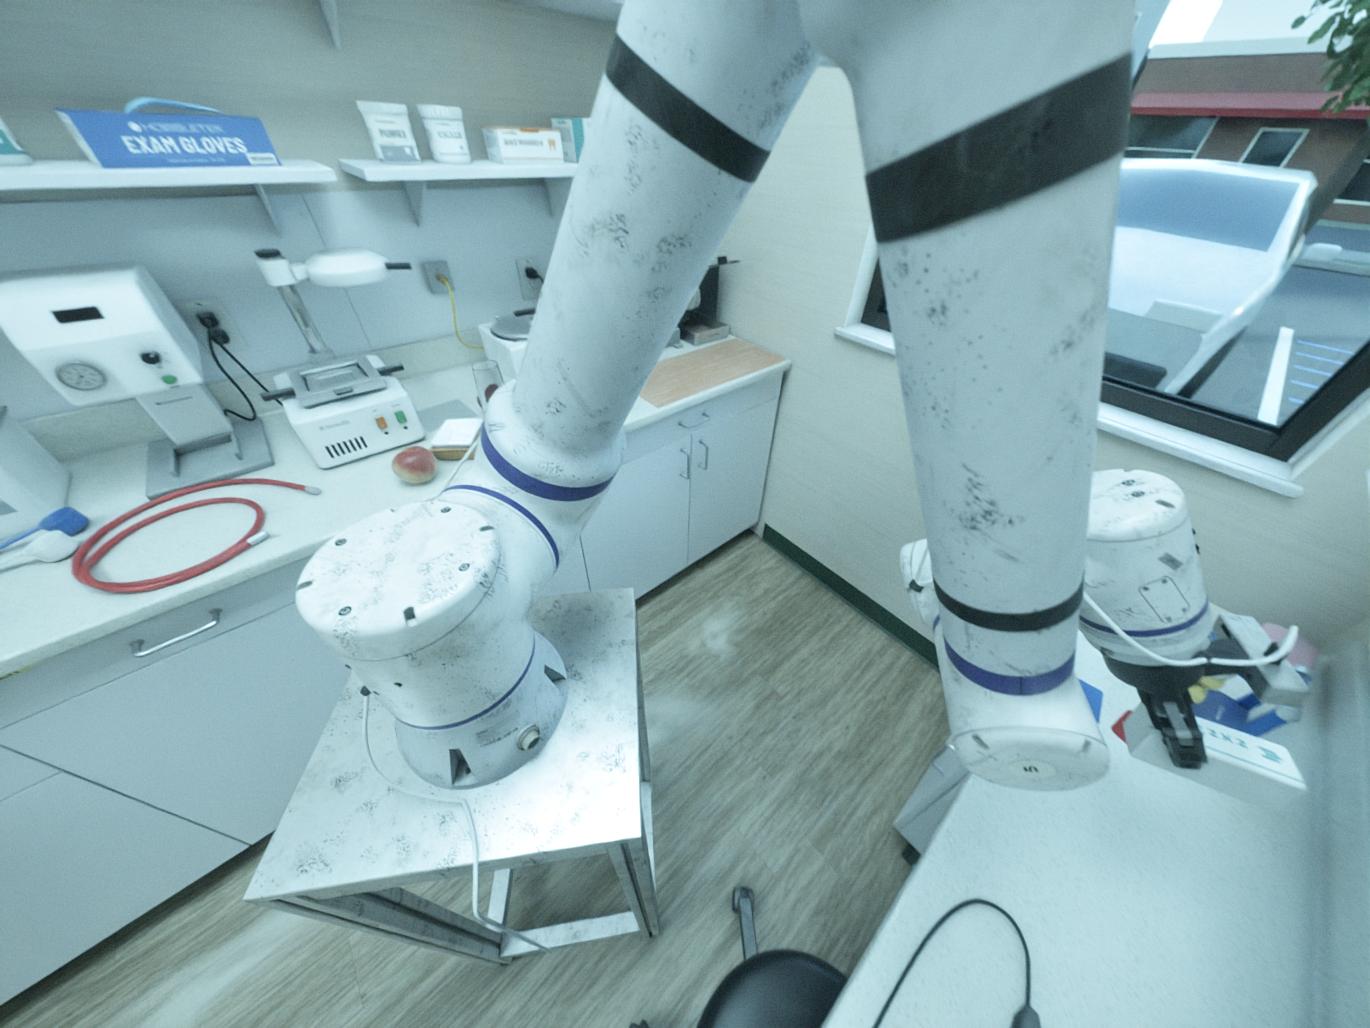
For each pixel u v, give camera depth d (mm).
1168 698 437
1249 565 918
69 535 802
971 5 129
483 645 409
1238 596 950
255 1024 953
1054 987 493
